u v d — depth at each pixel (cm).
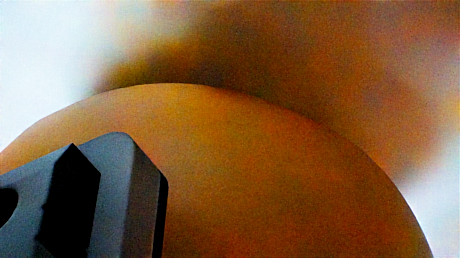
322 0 17.2
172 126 14.4
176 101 15.0
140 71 17.7
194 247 13.1
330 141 15.2
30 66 17.4
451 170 19.6
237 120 14.6
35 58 17.3
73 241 11.7
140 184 12.5
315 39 17.6
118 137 13.0
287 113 15.4
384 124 18.8
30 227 11.4
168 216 13.3
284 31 17.5
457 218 20.3
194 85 15.8
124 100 15.2
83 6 16.9
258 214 13.5
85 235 12.0
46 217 11.4
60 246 11.5
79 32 17.1
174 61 17.6
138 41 17.3
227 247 13.2
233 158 14.0
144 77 17.8
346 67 18.0
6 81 17.6
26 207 11.7
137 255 11.9
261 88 18.1
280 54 17.7
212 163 13.8
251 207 13.5
